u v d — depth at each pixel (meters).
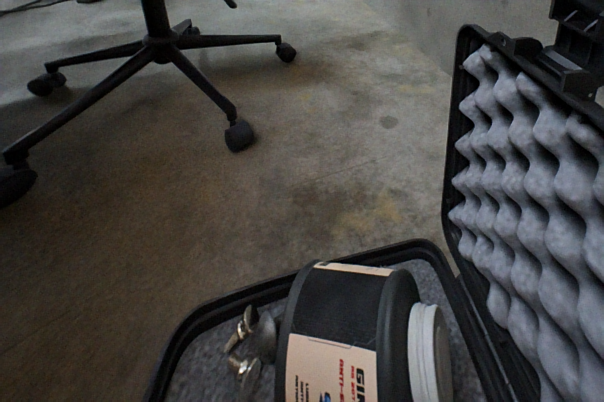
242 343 0.405
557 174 0.275
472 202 0.421
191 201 0.703
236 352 0.401
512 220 0.347
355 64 1.151
